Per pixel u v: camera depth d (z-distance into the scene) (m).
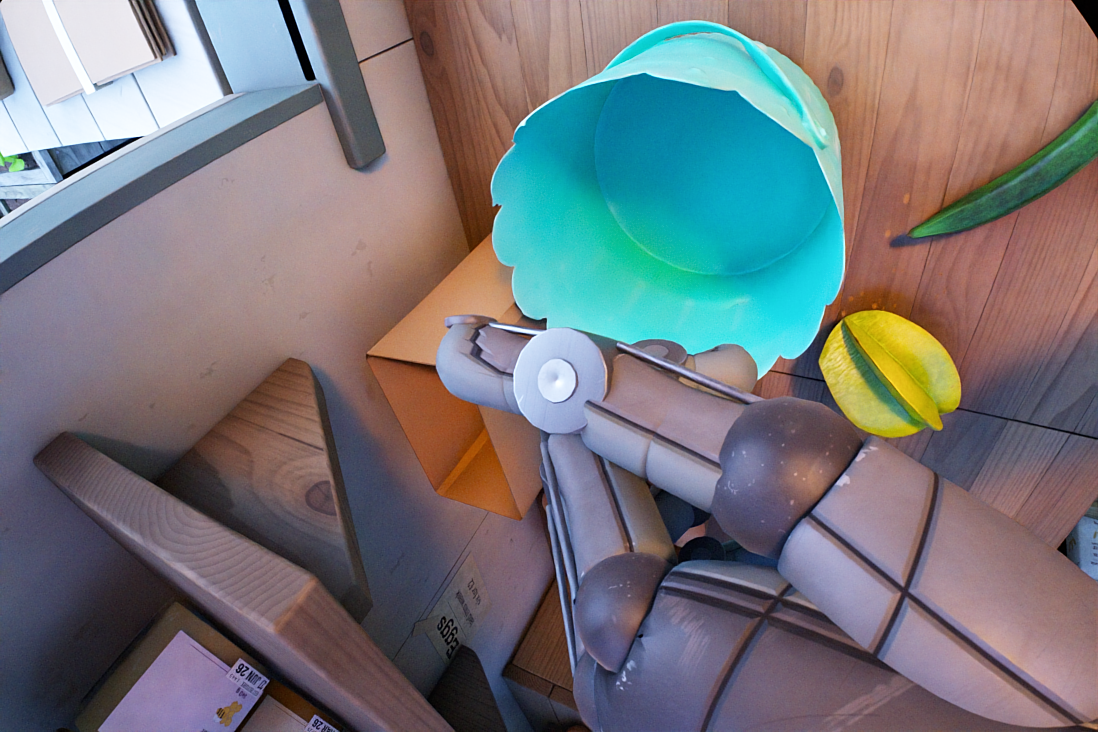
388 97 0.400
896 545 0.070
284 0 0.313
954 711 0.061
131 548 0.246
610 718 0.091
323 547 0.253
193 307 0.307
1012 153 0.278
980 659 0.061
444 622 0.636
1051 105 0.251
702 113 0.344
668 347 0.153
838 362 0.379
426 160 0.451
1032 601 0.062
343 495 0.291
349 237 0.398
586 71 0.364
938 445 0.427
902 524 0.071
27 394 0.239
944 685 0.063
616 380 0.100
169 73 0.399
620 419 0.096
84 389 0.263
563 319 0.379
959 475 0.435
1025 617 0.061
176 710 0.249
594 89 0.327
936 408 0.354
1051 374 0.345
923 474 0.077
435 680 0.647
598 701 0.095
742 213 0.376
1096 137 0.232
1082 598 0.062
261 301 0.346
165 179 0.276
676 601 0.082
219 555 0.185
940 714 0.062
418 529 0.553
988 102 0.268
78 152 1.676
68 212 0.246
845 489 0.076
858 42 0.282
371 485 0.477
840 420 0.085
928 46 0.266
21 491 0.243
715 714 0.073
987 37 0.248
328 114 0.358
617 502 0.104
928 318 0.365
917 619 0.065
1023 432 0.382
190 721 0.251
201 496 0.289
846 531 0.074
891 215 0.334
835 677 0.068
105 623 0.292
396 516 0.517
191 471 0.304
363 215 0.405
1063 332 0.323
